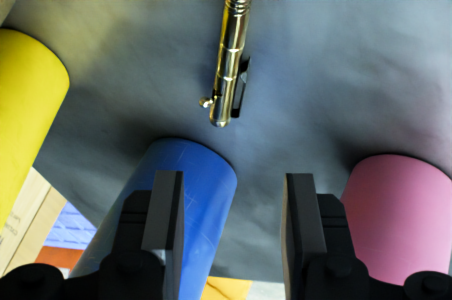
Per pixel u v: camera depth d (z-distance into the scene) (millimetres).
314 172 411
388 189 355
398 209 347
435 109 332
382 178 361
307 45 330
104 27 374
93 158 497
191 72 378
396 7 292
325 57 332
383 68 324
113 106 433
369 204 353
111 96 425
